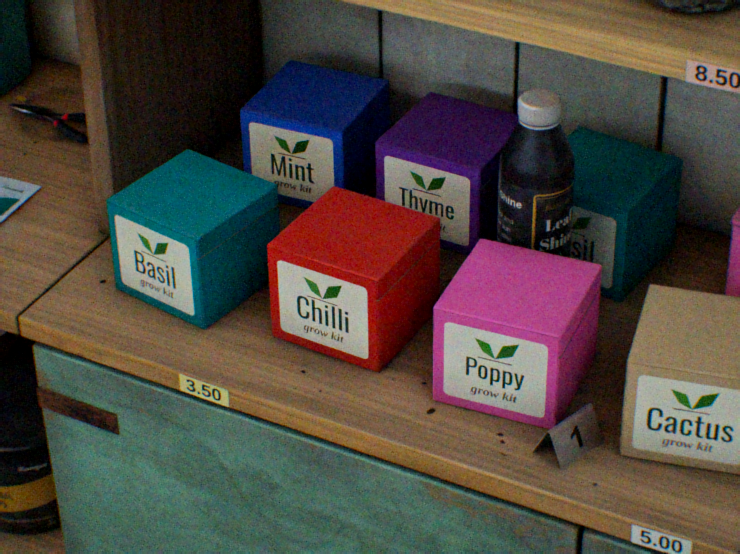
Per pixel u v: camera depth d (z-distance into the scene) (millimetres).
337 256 1559
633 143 1706
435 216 1608
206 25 1801
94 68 1658
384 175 1729
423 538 1554
